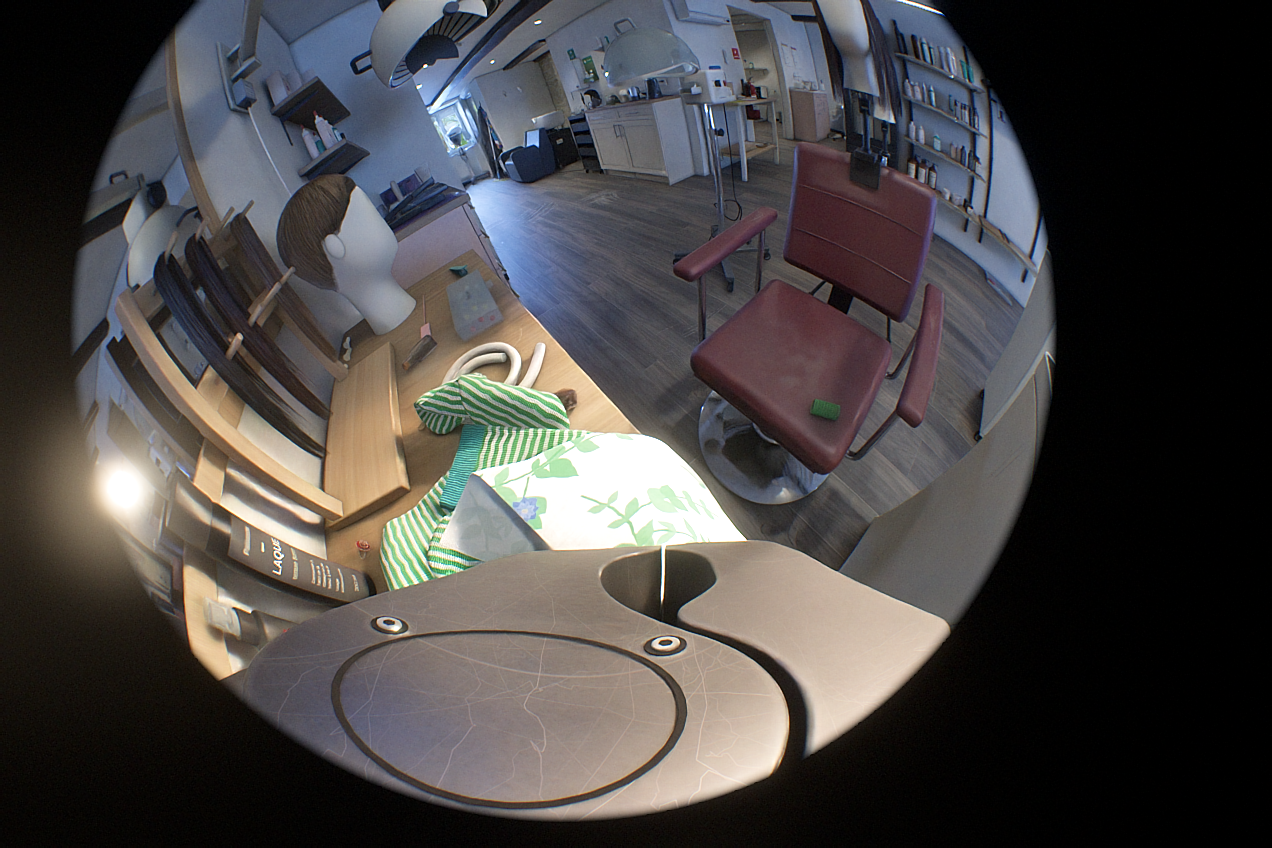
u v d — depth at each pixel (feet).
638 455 0.695
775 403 1.759
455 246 3.255
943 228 2.983
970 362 1.479
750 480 2.582
